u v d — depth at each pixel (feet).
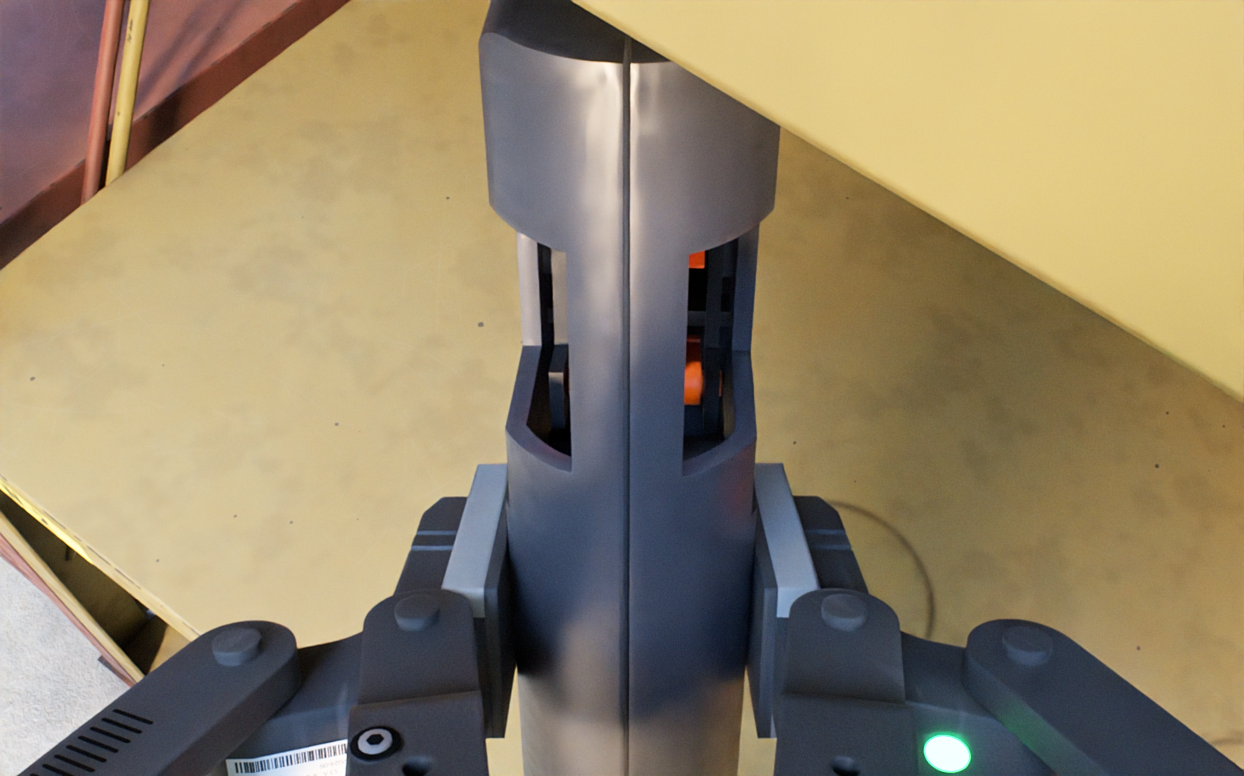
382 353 1.590
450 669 0.376
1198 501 1.653
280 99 1.794
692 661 0.449
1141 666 1.509
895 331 1.732
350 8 1.914
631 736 0.463
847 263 1.786
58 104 1.731
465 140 1.805
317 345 1.582
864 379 1.680
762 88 0.198
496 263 1.694
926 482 1.606
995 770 0.381
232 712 0.358
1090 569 1.572
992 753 0.379
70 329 1.542
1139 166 0.165
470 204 1.743
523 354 0.461
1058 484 1.634
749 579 0.457
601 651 0.440
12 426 1.461
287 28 1.924
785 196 1.839
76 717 2.976
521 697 0.496
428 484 1.500
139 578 1.386
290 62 1.836
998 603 1.527
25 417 1.470
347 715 0.387
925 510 1.583
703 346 0.510
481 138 1.812
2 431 1.456
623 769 0.473
